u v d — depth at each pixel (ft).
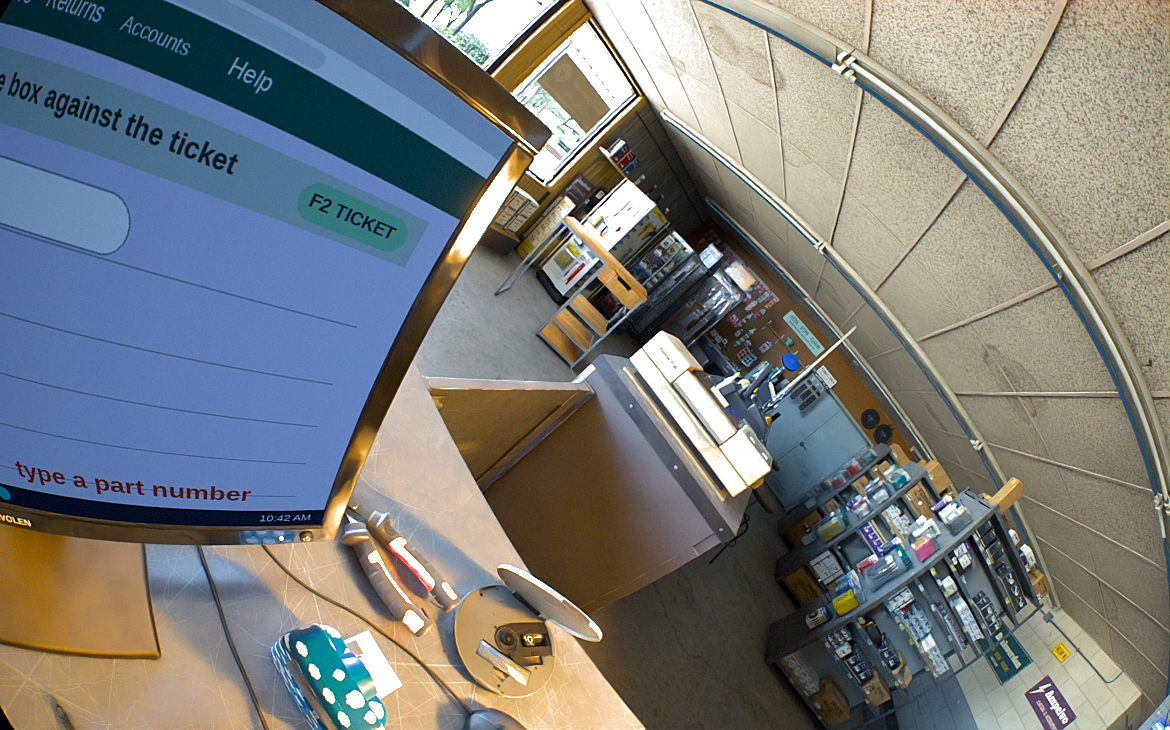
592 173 16.213
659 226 15.760
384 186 0.468
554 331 12.997
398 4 0.315
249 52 0.239
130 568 0.394
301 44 0.277
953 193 4.087
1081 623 4.091
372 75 0.361
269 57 0.260
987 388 6.579
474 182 0.559
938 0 1.863
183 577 0.528
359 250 0.497
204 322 0.371
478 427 3.375
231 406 0.457
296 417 0.560
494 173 0.568
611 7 8.334
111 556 0.362
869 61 3.518
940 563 7.178
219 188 0.307
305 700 0.504
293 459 0.595
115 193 0.197
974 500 6.983
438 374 7.254
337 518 0.745
